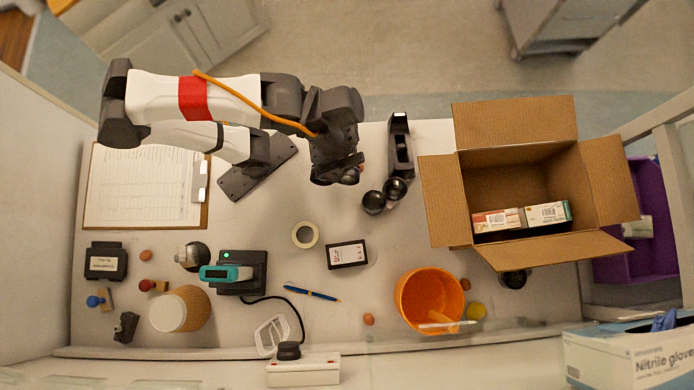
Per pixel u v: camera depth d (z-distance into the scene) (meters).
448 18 1.968
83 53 1.913
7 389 0.406
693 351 0.303
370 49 1.920
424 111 1.845
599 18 1.508
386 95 1.863
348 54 1.912
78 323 0.761
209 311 0.768
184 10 1.455
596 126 1.840
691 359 0.301
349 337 0.764
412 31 1.947
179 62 1.689
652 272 0.830
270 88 0.512
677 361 0.301
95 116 1.829
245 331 0.764
